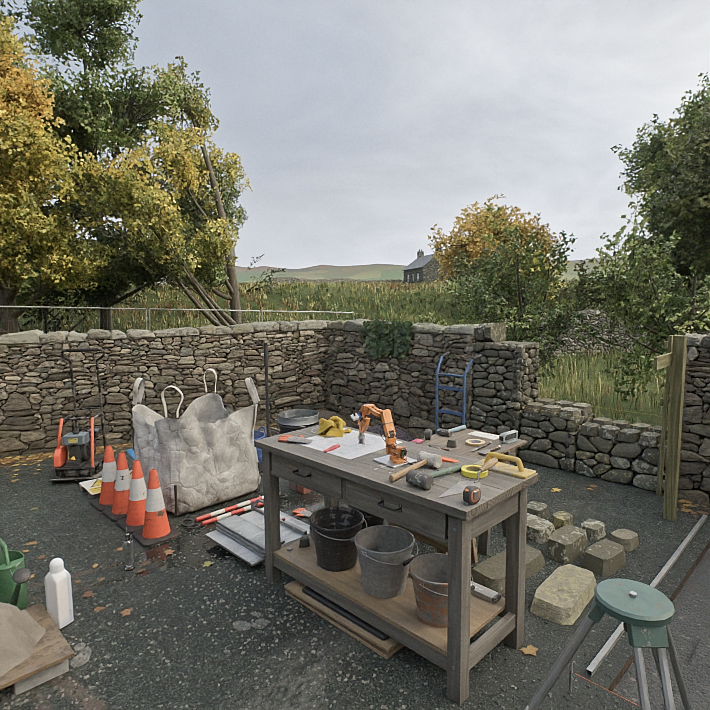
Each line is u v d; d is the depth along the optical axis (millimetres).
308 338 7488
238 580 3184
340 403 7406
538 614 2801
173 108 16178
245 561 3306
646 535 3719
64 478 4958
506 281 7887
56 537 3782
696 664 2476
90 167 11915
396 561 2586
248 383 4487
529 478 2416
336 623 2725
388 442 2667
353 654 2513
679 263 24259
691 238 23118
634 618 1084
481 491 2257
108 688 2311
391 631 2463
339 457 2760
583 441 4944
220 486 4287
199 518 4032
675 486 3918
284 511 4207
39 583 3175
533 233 36657
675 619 2837
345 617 2692
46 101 12408
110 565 3382
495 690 2274
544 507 4010
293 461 2900
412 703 2206
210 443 4236
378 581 2611
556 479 4870
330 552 2865
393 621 2447
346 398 7317
